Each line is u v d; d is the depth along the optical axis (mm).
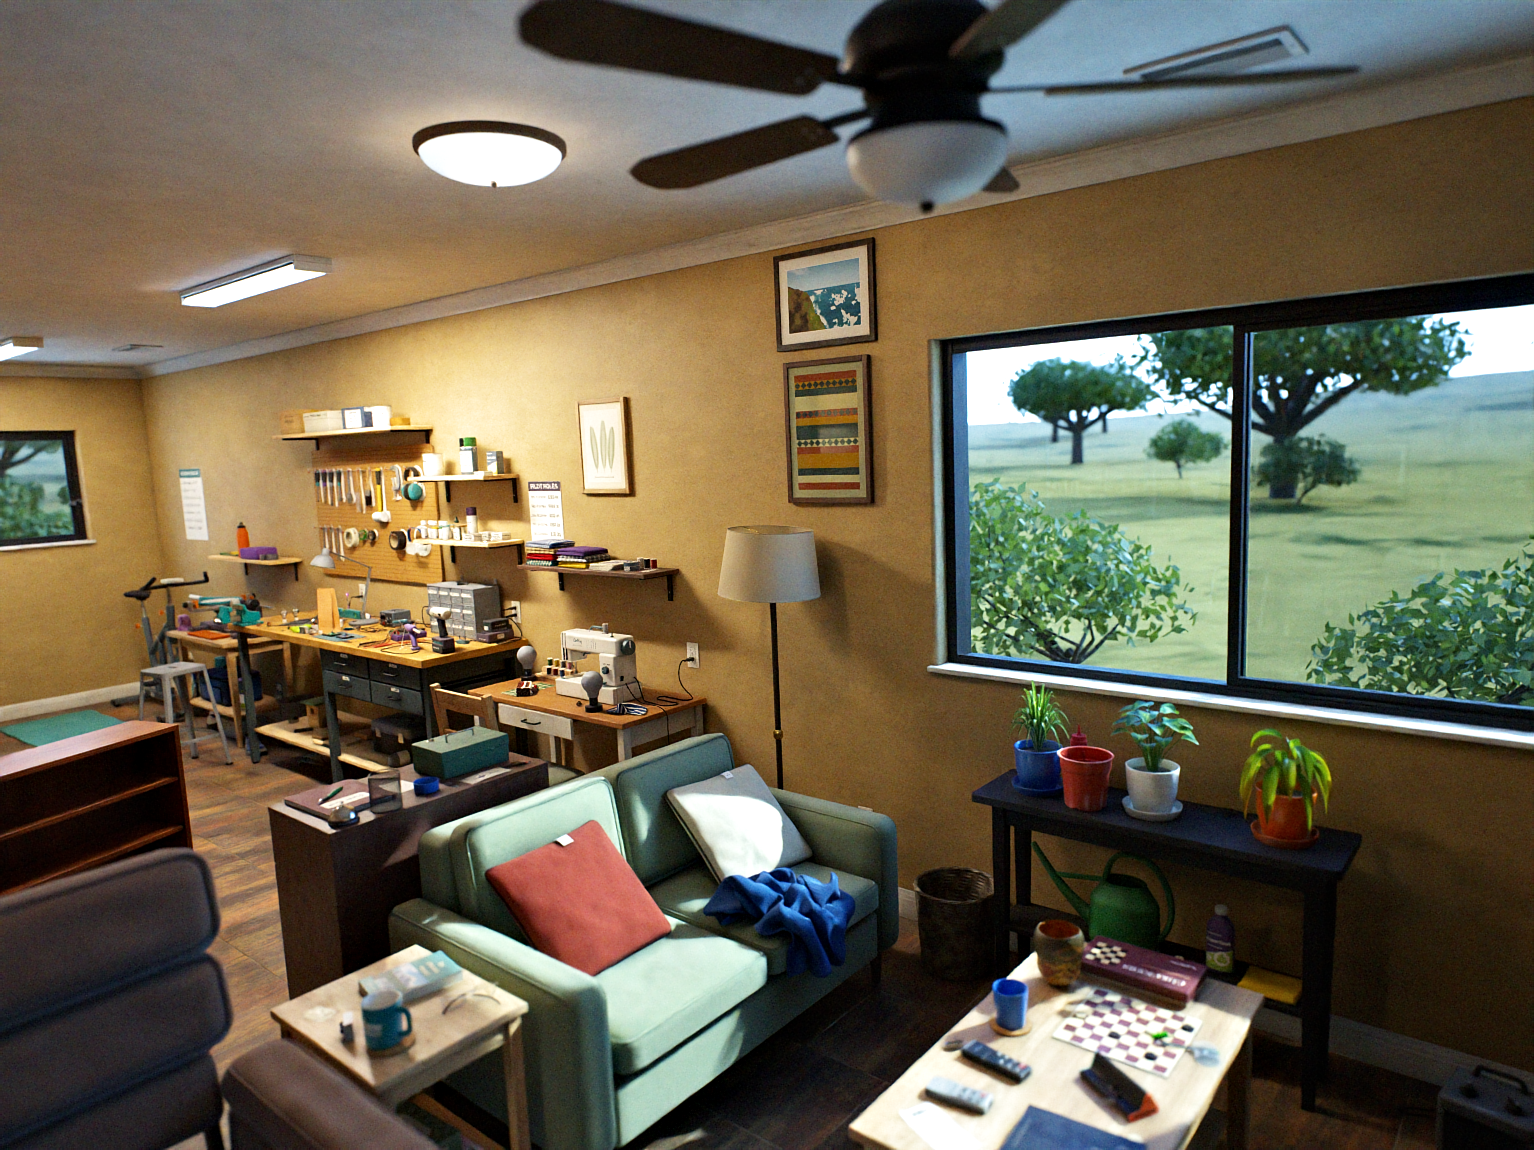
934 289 3482
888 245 3576
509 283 4875
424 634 5365
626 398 4545
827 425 3824
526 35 1247
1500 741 2576
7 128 2461
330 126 2541
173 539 8196
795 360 3906
